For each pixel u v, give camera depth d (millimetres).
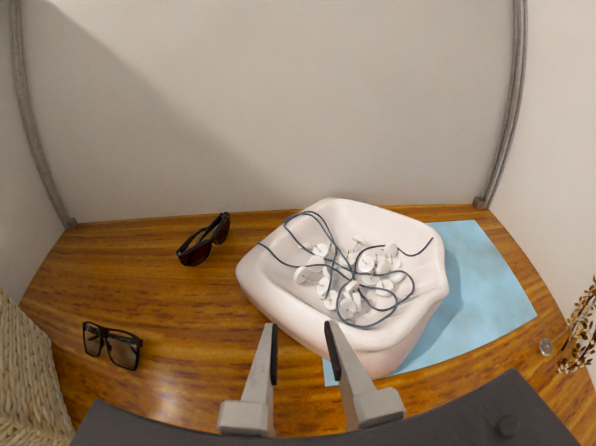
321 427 207
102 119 365
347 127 438
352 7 287
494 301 314
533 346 222
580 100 156
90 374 212
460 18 268
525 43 238
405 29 307
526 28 210
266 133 439
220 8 275
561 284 262
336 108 414
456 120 421
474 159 481
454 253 419
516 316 277
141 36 276
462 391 212
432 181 521
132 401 202
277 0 277
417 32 308
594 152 157
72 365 210
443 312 318
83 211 507
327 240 442
